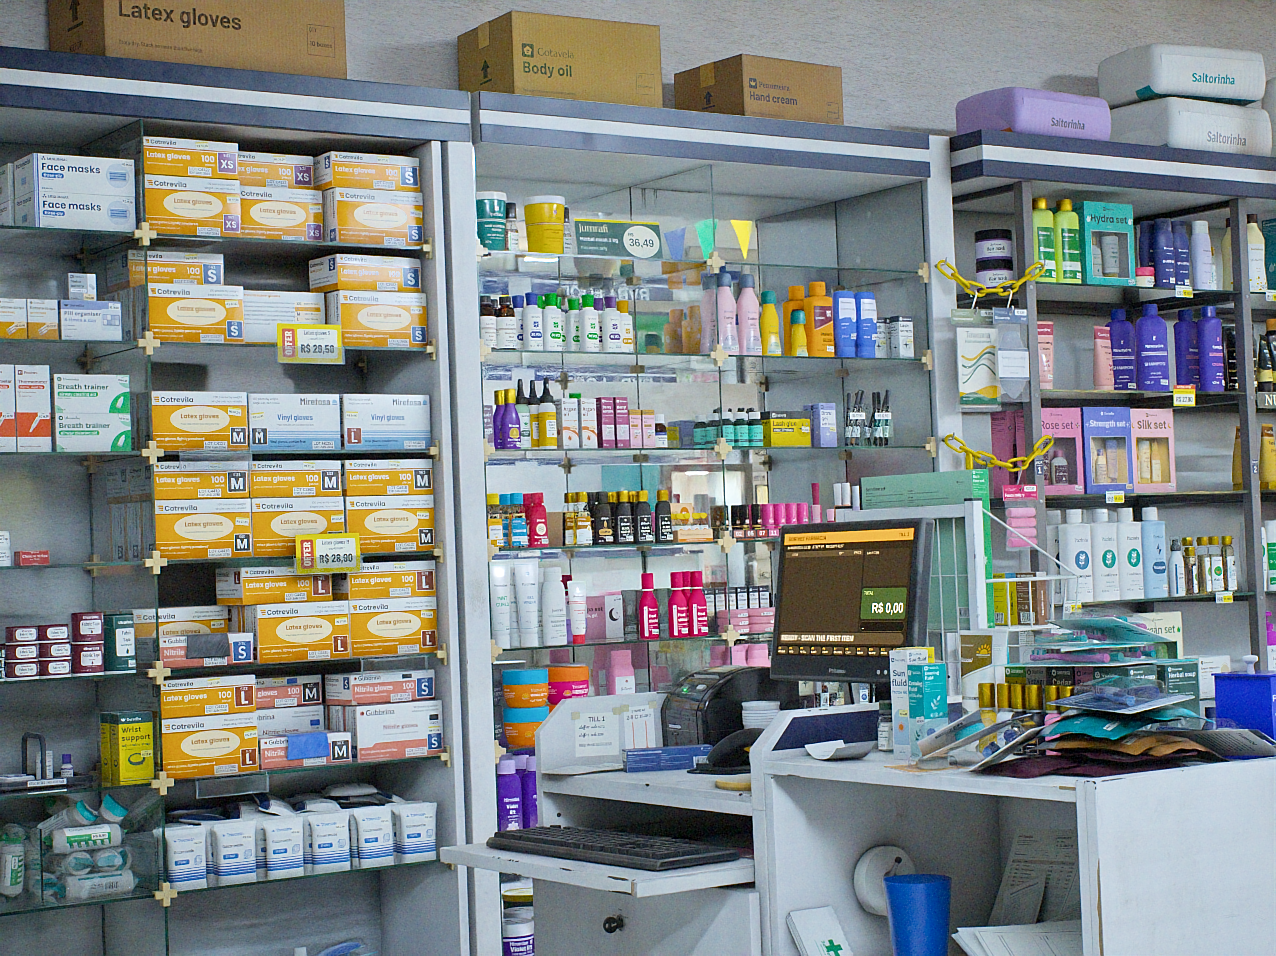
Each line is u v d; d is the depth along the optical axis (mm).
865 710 3351
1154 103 5714
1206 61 5755
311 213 4469
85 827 4137
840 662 3509
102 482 4458
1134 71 5766
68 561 4412
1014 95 5365
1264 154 5874
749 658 5000
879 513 3730
